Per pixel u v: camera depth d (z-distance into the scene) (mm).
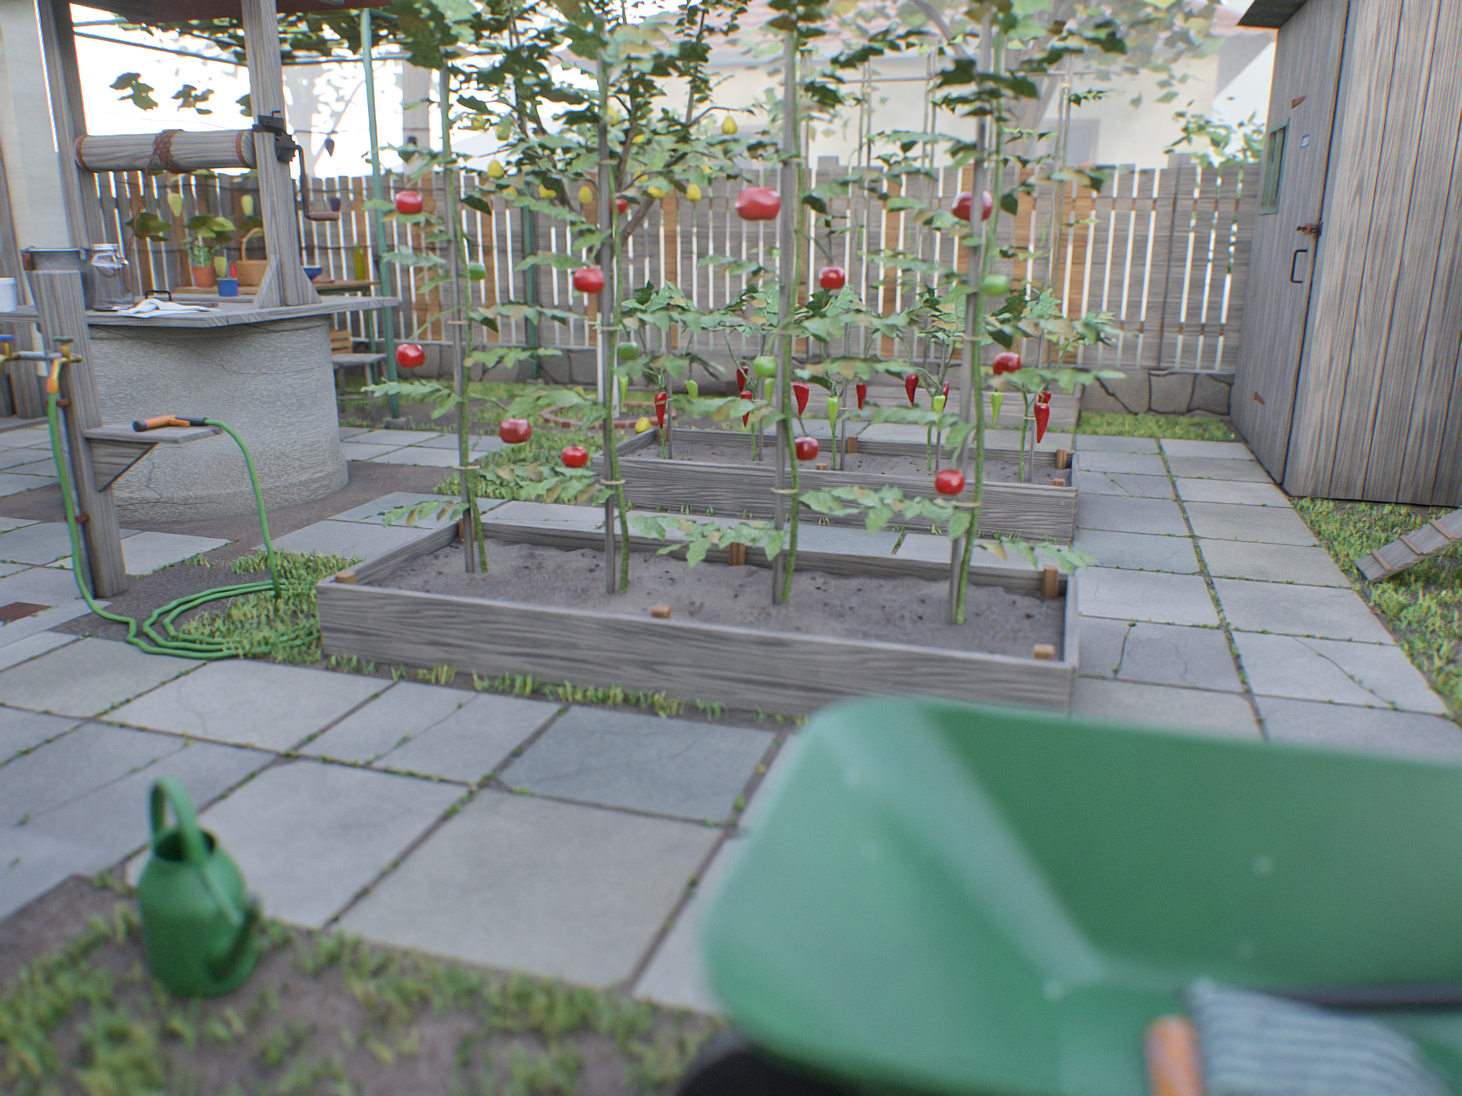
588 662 2687
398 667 2845
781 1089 1064
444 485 4737
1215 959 1145
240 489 4317
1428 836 1108
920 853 1160
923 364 6875
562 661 2708
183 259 7350
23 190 6238
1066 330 2490
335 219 4238
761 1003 812
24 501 4555
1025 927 1176
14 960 1687
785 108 2559
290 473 4475
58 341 3053
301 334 4438
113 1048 1507
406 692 2686
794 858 996
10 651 2926
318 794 2196
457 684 2742
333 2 4491
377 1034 1543
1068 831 1201
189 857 1584
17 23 6074
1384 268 4343
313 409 4554
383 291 6048
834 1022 873
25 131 6191
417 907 1833
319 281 7132
